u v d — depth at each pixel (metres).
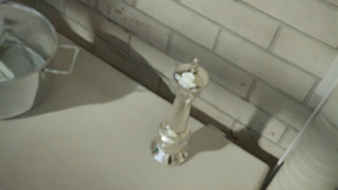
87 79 1.017
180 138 0.843
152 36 1.047
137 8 1.023
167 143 0.847
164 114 0.984
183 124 0.826
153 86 1.151
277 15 0.822
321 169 0.764
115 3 1.057
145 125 0.952
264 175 0.920
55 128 0.906
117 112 0.964
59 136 0.894
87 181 0.834
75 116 0.936
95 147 0.890
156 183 0.857
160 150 0.882
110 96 0.993
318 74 0.842
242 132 1.053
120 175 0.855
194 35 0.968
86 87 0.999
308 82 0.865
